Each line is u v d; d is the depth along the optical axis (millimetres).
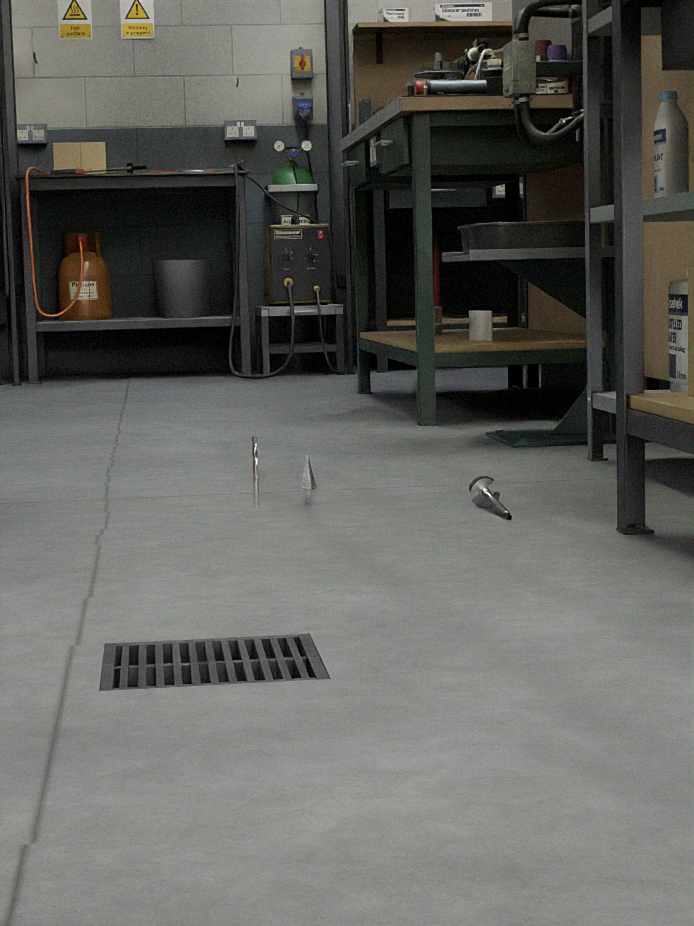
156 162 7998
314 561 2577
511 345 4860
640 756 1498
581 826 1314
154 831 1330
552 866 1227
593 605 2180
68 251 7740
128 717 1681
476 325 5158
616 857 1243
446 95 4729
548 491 3324
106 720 1672
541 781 1433
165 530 2941
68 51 7902
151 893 1195
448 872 1221
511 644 1964
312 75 7966
